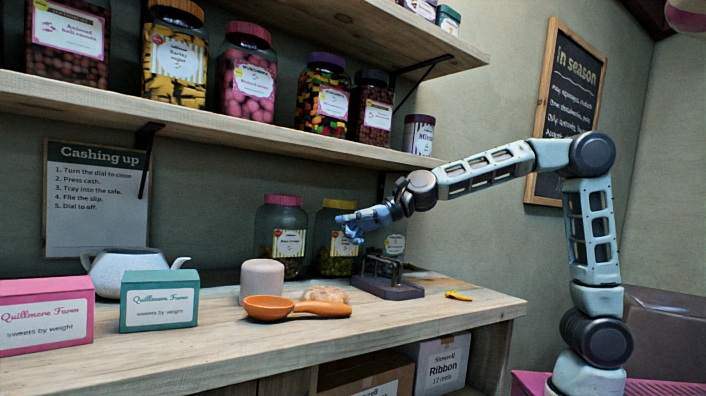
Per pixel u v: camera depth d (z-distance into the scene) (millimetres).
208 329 546
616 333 872
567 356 975
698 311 2066
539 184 1796
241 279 665
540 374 1126
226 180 913
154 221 830
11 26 653
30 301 420
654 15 2256
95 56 575
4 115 663
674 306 2104
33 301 422
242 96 715
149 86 625
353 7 785
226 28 726
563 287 2164
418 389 896
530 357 2031
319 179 1073
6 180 676
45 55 538
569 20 1794
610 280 880
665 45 2458
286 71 968
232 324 575
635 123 2493
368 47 990
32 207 702
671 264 2405
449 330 737
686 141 2358
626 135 2427
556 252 2048
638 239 2553
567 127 1888
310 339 547
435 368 921
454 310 770
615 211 2492
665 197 2438
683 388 1129
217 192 904
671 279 2403
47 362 412
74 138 726
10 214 685
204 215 893
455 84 1367
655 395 1065
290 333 562
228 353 477
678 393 1089
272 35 933
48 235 713
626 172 2516
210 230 907
